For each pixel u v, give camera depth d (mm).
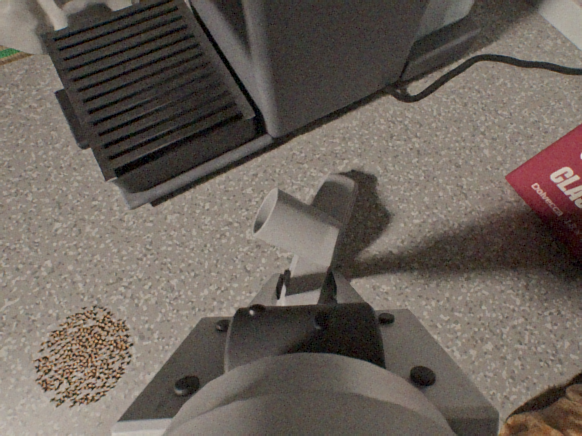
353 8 173
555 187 219
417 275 230
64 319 216
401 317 107
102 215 242
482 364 211
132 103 222
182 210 244
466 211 246
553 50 299
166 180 235
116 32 243
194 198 247
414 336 93
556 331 218
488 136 269
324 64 201
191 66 233
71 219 241
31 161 256
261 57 172
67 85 226
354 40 196
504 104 279
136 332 215
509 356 212
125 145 211
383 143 265
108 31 244
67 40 239
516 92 284
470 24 269
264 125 241
